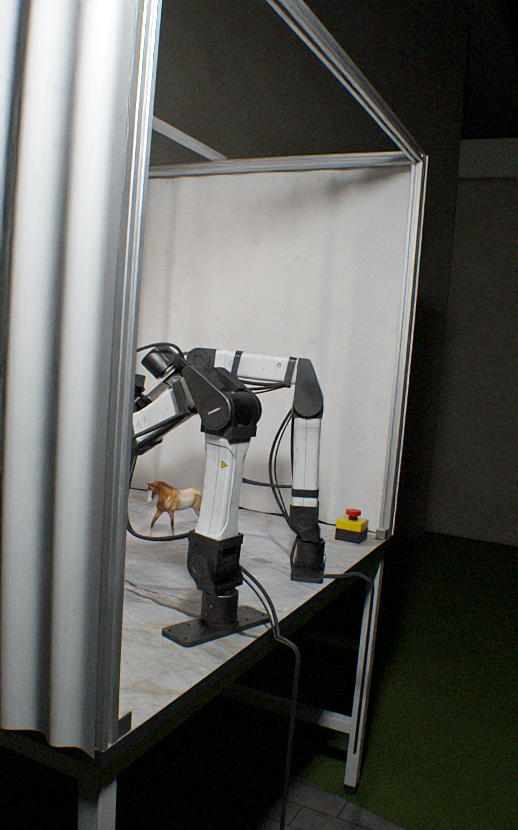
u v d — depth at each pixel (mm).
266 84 3198
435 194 4626
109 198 733
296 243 2020
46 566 804
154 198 2213
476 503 5085
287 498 2088
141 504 2091
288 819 1849
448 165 4726
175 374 1557
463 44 4705
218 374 1205
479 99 6315
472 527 5109
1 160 791
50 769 1986
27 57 752
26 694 833
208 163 2068
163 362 1551
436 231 4700
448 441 5149
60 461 771
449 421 5136
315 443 1531
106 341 743
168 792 1930
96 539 768
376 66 3891
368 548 1791
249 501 2131
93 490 769
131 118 729
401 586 3949
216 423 1131
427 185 4525
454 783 2074
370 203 1914
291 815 1867
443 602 3724
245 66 3074
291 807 1903
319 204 1970
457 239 5017
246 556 1645
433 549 4787
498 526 5023
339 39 3588
